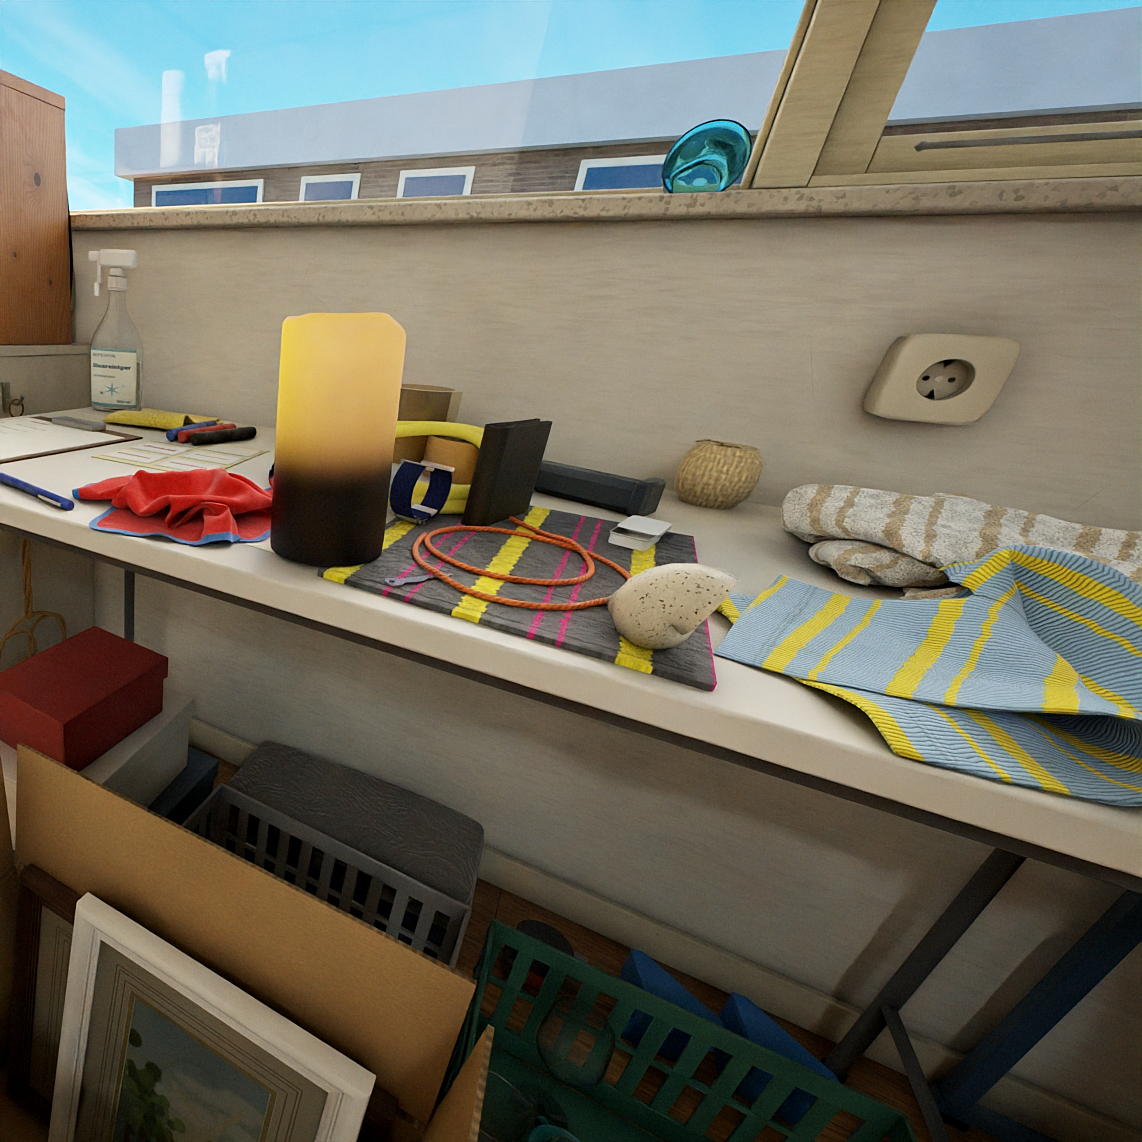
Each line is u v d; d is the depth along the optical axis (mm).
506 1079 830
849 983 880
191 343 1122
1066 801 265
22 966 712
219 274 1051
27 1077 758
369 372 406
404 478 543
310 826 997
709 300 732
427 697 1093
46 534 555
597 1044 785
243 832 1019
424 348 915
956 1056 828
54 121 1036
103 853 631
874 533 489
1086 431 614
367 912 922
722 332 734
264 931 541
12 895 727
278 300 1010
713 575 326
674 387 774
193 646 1358
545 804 1039
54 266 1116
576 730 973
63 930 679
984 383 611
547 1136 735
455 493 595
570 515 626
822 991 902
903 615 398
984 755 283
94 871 645
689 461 707
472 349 882
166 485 557
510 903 1093
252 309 1039
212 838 1040
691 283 735
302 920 516
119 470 712
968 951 795
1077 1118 778
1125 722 290
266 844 999
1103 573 365
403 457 826
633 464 823
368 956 490
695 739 363
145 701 935
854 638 381
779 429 734
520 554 507
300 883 983
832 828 832
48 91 1013
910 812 320
